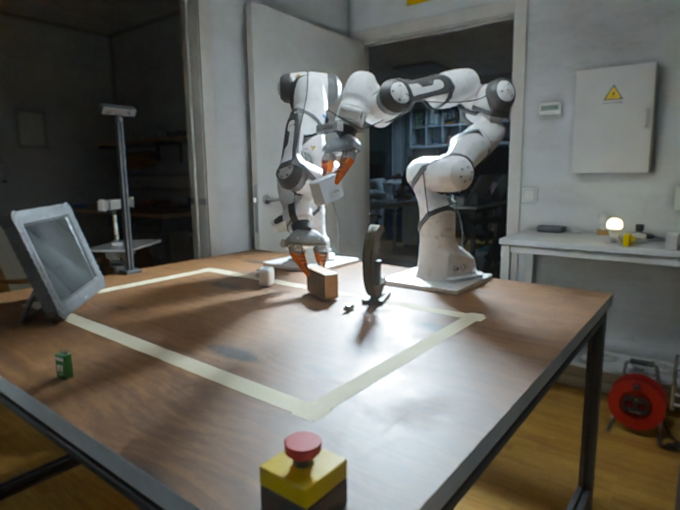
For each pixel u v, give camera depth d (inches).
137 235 203.15
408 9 118.81
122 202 70.14
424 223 61.41
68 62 184.48
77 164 190.23
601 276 101.12
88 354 39.26
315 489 19.26
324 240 60.95
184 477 23.16
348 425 27.78
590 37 96.66
